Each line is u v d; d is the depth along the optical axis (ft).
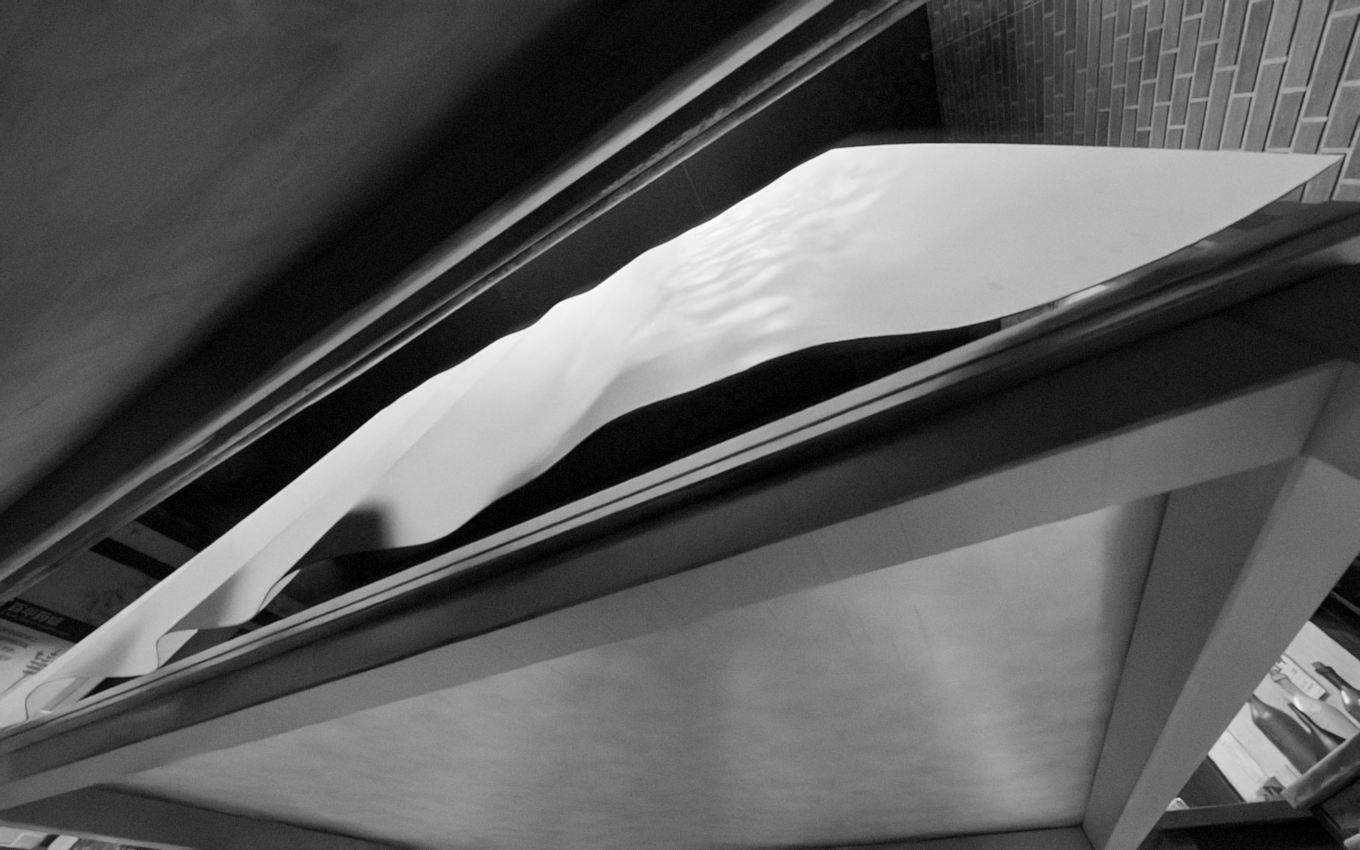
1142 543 0.680
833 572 0.529
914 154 1.235
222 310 0.579
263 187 0.360
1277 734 2.996
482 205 0.562
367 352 1.307
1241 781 5.598
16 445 0.589
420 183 0.546
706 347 0.698
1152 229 0.513
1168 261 0.493
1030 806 1.752
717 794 1.634
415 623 0.735
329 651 0.808
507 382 1.519
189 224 0.346
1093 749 1.306
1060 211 0.646
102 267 0.330
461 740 1.255
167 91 0.223
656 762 1.386
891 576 0.737
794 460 0.570
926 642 0.884
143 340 0.512
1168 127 3.256
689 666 0.953
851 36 0.905
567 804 1.730
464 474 0.981
